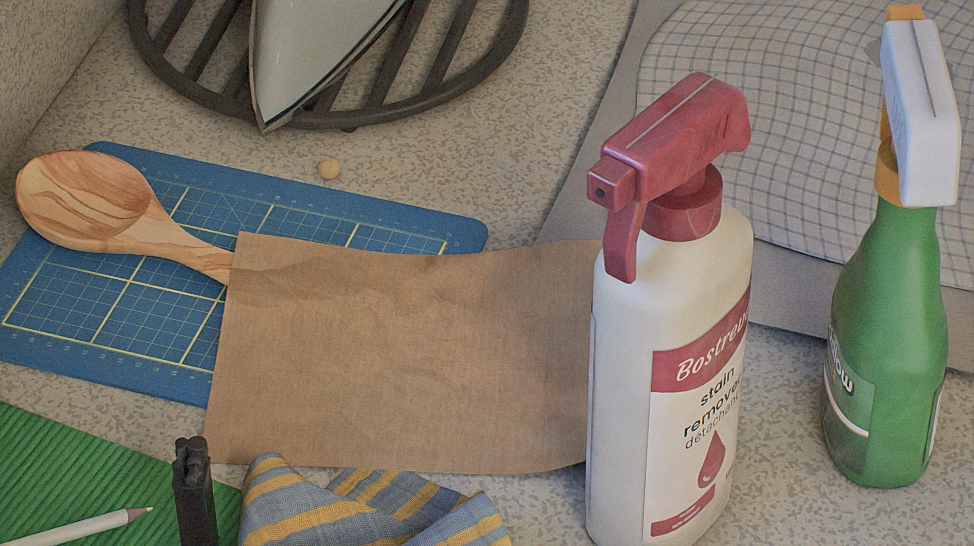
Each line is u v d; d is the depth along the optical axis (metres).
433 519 1.192
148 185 1.345
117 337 1.284
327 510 1.160
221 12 1.474
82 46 1.451
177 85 1.425
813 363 1.270
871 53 1.434
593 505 1.162
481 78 1.432
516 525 1.190
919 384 1.153
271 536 1.144
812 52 1.435
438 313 1.294
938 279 1.144
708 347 1.087
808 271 1.301
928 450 1.194
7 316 1.296
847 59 1.430
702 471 1.144
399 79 1.444
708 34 1.448
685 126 1.016
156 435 1.236
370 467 1.216
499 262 1.314
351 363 1.265
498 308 1.294
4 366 1.272
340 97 1.433
